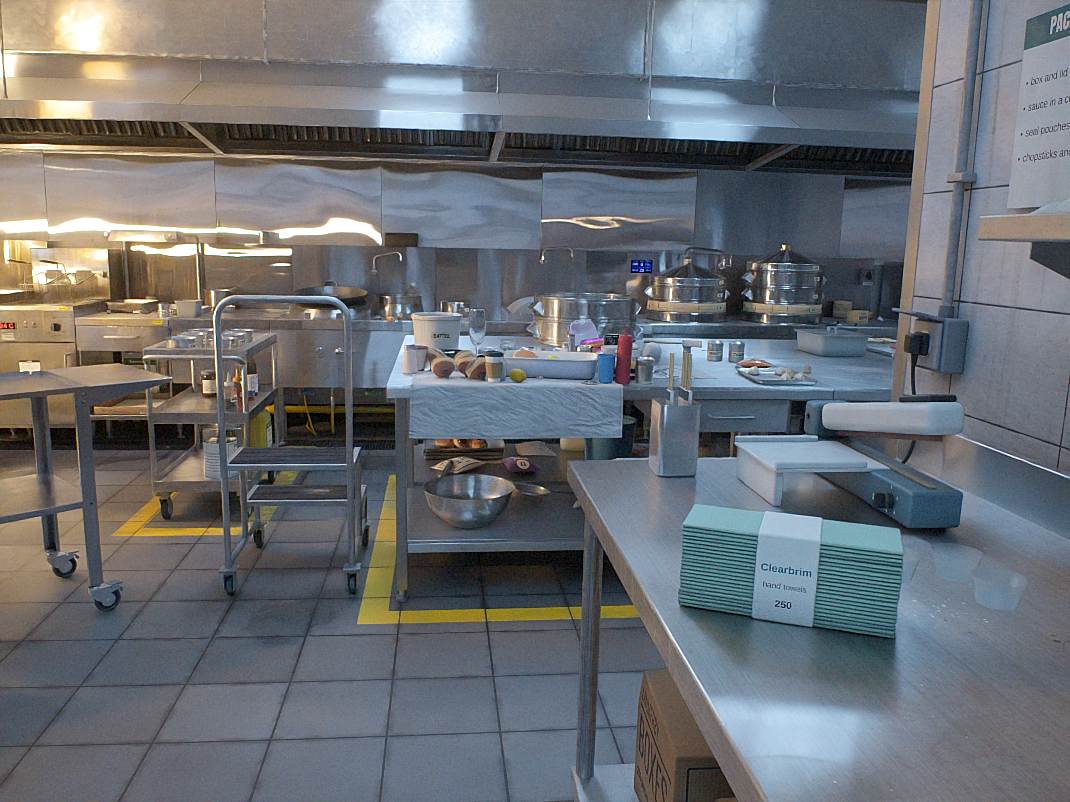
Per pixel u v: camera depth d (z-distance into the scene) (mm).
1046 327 1300
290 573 3283
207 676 2488
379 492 4380
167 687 2418
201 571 3277
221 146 5666
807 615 906
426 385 2886
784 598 911
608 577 3324
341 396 6217
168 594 3055
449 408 2904
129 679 2455
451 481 3393
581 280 6134
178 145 5678
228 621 2853
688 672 814
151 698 2357
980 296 1464
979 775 651
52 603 2947
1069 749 686
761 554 912
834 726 718
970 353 1492
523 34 5321
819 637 885
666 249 6277
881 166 6210
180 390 5316
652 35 5046
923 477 1295
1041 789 633
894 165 6208
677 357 3788
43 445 3080
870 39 5561
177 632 2761
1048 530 1247
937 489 1230
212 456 3920
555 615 2970
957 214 1495
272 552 3499
